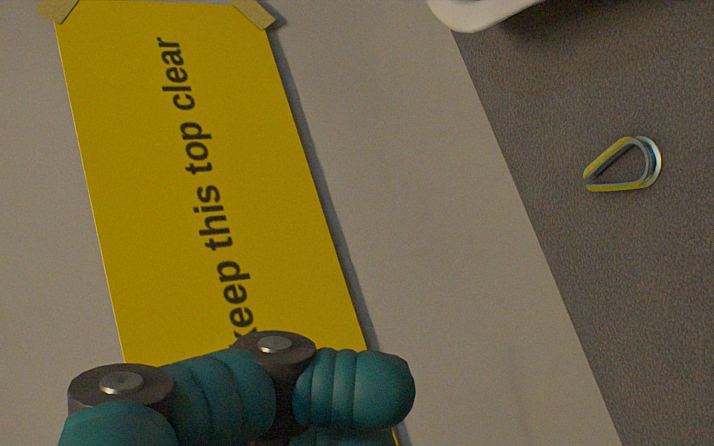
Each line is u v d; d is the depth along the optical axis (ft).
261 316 1.703
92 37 1.839
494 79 1.974
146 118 1.802
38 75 1.755
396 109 2.142
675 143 1.559
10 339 1.488
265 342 0.398
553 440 1.879
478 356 1.899
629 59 1.634
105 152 1.724
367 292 1.853
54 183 1.660
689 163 1.537
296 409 0.388
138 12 1.923
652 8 1.577
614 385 1.734
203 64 1.933
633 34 1.620
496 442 1.815
